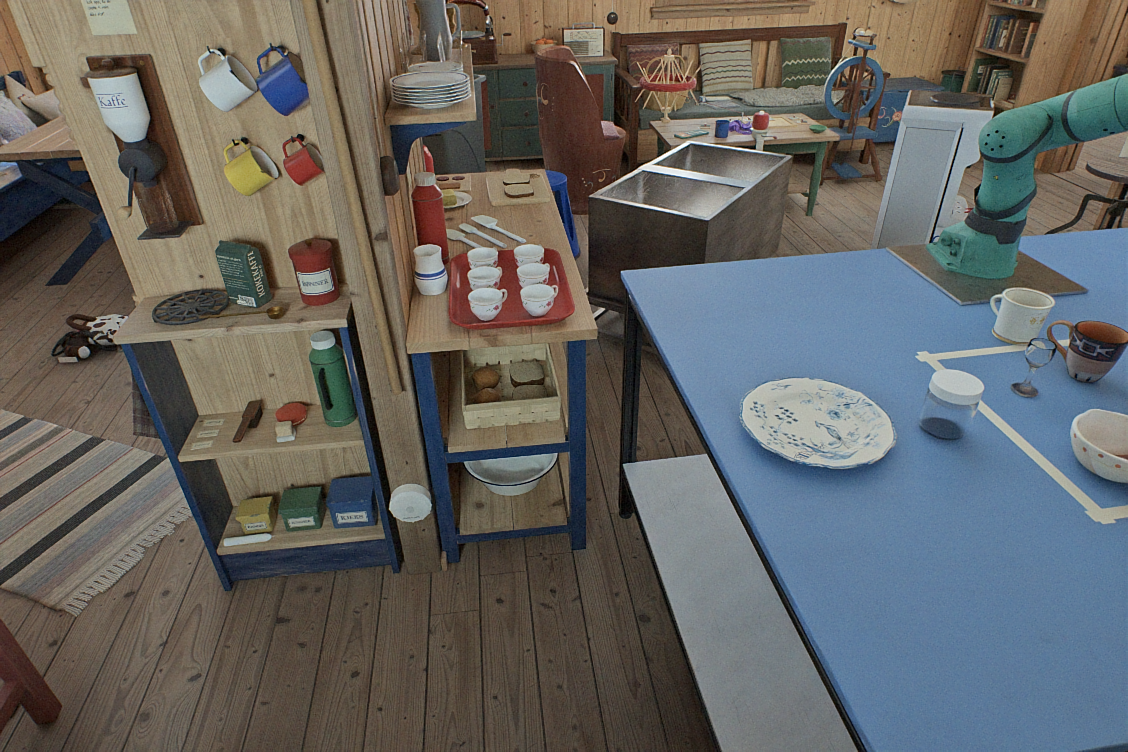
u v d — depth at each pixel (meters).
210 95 1.421
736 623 1.635
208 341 1.809
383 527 1.976
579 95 4.082
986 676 0.848
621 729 1.670
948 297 1.659
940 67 5.701
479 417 1.973
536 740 1.653
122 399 2.877
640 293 1.714
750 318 1.597
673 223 2.670
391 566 2.105
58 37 1.410
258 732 1.685
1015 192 1.610
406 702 1.740
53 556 2.161
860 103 4.643
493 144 5.186
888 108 5.390
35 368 3.095
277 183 1.614
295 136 1.563
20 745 1.672
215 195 1.613
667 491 2.011
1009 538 1.030
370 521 2.012
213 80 1.412
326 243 1.637
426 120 1.625
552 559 2.113
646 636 1.882
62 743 1.674
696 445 2.544
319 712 1.724
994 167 1.592
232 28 1.437
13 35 4.732
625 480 2.109
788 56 5.340
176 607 1.998
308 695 1.762
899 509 1.085
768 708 1.460
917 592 0.954
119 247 1.652
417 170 2.372
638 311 1.731
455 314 1.752
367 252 1.479
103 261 4.058
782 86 5.397
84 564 2.131
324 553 2.027
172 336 1.577
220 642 1.898
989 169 1.613
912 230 2.996
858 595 0.952
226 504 2.057
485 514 2.095
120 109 1.399
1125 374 1.375
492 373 2.079
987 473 1.148
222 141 1.552
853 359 1.444
